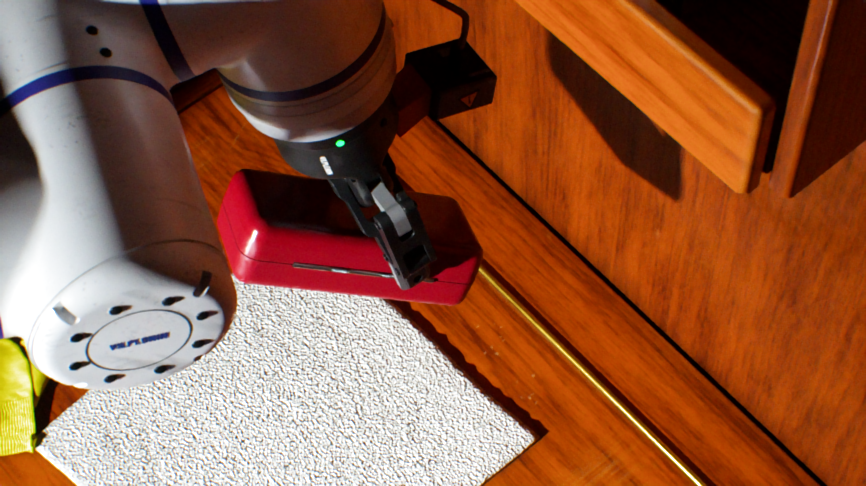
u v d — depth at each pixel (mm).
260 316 1416
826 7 645
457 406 1363
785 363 1254
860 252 1076
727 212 1188
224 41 854
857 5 654
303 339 1403
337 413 1365
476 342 1398
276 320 1413
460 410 1361
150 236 754
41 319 750
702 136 753
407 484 1330
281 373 1387
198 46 851
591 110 1264
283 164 1500
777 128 754
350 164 982
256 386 1381
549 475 1333
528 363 1386
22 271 761
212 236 786
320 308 1417
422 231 1006
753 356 1290
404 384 1376
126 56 821
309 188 1086
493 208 1466
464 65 1010
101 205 759
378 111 968
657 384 1371
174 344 792
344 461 1344
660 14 733
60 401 1386
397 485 1330
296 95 905
